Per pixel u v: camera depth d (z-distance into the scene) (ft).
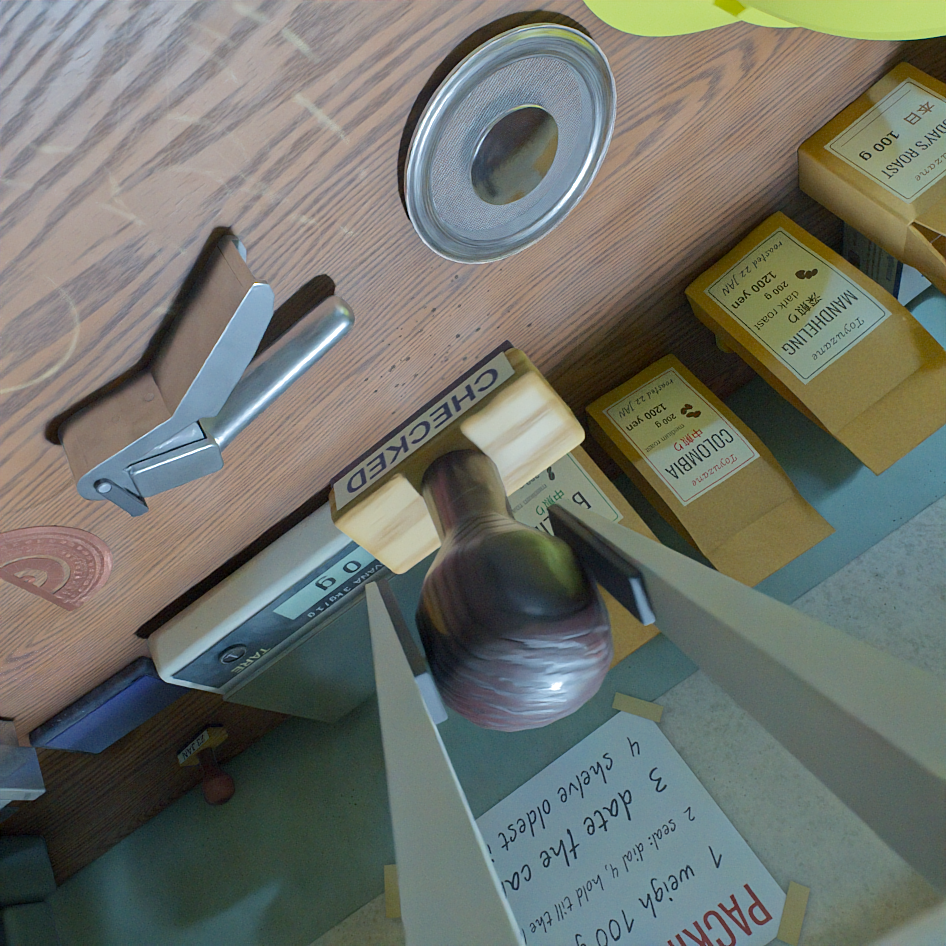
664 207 1.704
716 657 0.305
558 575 0.365
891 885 1.999
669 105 1.485
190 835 2.725
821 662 0.247
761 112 1.635
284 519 1.843
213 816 2.722
